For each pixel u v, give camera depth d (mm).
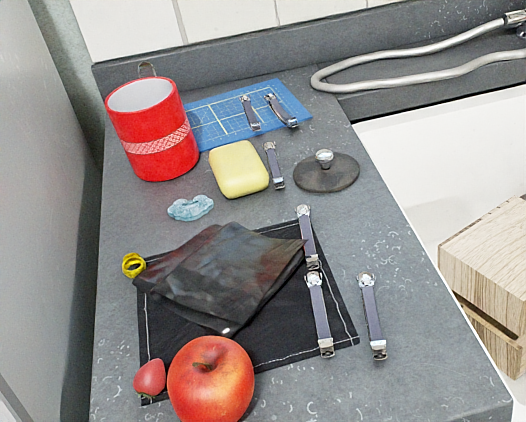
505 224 802
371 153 873
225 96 879
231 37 897
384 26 924
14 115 599
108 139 824
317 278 553
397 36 939
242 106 850
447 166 919
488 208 988
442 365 489
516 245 770
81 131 862
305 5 889
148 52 881
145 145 697
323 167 699
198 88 913
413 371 487
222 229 619
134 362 525
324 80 890
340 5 901
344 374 492
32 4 811
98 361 530
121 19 840
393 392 474
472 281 761
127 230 667
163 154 708
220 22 874
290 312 548
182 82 900
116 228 672
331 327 529
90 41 847
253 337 530
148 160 711
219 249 596
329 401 474
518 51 866
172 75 890
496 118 890
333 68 894
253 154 708
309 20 910
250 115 806
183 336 540
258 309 545
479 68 870
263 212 666
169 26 860
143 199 709
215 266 579
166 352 528
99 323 565
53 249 613
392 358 499
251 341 527
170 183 728
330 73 894
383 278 569
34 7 814
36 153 637
